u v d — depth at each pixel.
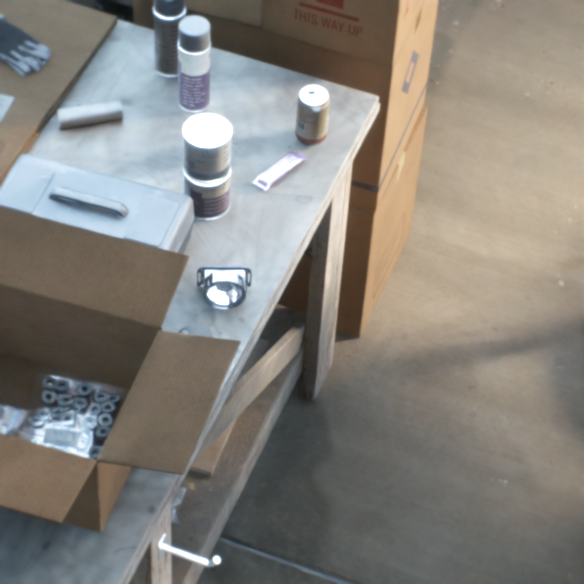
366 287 4.189
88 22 3.687
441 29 5.138
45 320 2.986
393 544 3.921
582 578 3.884
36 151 3.453
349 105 3.588
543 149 4.813
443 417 4.169
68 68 3.588
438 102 4.922
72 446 2.930
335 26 3.620
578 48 5.110
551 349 4.329
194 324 3.084
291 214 3.370
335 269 3.930
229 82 3.618
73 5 3.717
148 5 3.771
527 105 4.932
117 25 3.723
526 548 3.930
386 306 4.398
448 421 4.162
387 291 4.432
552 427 4.165
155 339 2.889
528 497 4.025
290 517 3.956
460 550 3.918
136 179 3.414
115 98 3.568
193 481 3.767
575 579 3.881
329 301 3.979
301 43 3.700
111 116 3.499
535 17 5.196
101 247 2.984
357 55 3.655
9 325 3.028
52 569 2.810
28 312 2.984
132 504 2.901
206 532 3.680
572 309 4.421
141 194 3.233
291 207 3.383
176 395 2.792
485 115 4.895
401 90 3.881
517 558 3.911
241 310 3.199
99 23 3.686
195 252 3.291
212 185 3.278
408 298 4.420
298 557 3.886
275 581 3.841
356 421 4.149
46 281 2.950
